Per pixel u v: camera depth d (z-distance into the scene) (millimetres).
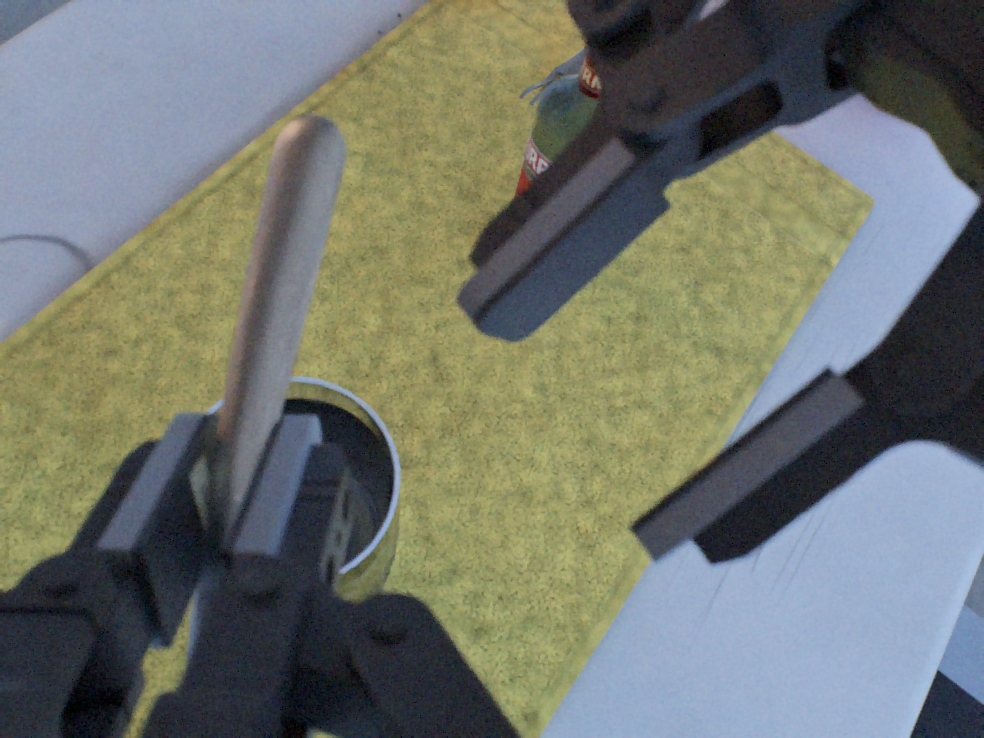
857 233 480
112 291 382
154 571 118
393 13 494
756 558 383
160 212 410
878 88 118
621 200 124
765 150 490
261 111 446
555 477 379
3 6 655
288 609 103
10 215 395
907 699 366
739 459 109
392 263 414
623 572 366
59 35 446
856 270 468
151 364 370
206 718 84
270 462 130
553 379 401
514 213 132
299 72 462
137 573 115
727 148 134
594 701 344
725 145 133
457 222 431
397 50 476
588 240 129
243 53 462
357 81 461
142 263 391
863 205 485
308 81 461
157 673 317
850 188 489
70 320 373
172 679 317
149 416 360
